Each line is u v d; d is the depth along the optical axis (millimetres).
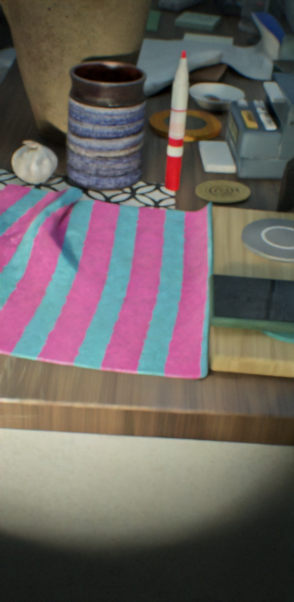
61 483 647
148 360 625
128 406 582
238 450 620
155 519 670
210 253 741
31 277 715
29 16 873
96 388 596
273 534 678
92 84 809
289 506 657
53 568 712
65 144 985
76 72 853
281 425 587
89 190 880
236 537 682
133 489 649
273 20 1368
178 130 849
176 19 1514
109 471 637
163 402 587
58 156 958
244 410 586
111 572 714
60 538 688
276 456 623
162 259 758
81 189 881
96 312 677
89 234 790
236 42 1444
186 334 655
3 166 923
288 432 591
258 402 594
